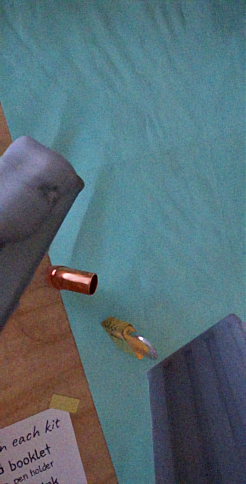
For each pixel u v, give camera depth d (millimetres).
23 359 376
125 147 397
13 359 372
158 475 61
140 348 369
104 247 398
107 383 413
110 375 413
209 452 55
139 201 409
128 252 409
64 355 392
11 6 340
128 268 411
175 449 61
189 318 447
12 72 348
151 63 401
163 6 398
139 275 417
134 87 396
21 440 381
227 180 451
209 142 437
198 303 450
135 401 428
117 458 425
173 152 419
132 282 414
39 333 380
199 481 53
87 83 376
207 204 443
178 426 64
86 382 404
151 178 413
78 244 387
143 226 414
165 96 411
